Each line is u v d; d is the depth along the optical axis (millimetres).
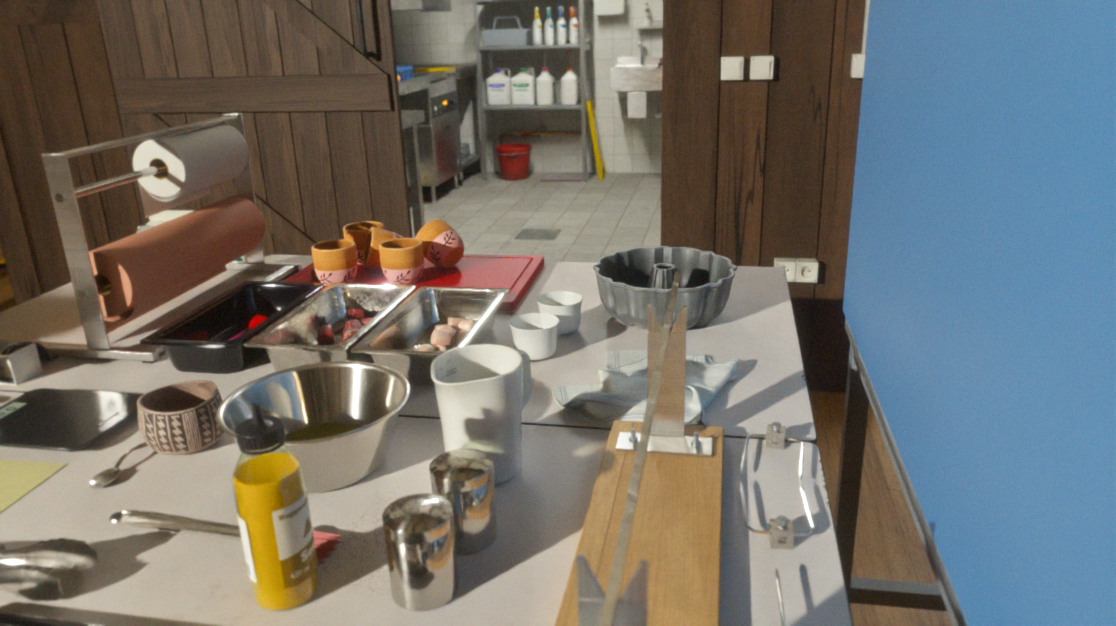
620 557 609
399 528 797
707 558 859
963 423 767
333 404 1180
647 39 6510
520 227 5284
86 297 1434
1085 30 537
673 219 2834
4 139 3233
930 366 887
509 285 1728
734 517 960
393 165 2916
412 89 5371
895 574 1996
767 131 2678
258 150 2997
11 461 1136
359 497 1025
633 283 1672
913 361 962
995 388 684
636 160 6844
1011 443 644
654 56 6543
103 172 3199
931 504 867
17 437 1165
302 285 1630
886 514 2229
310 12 2774
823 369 2909
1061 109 570
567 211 5655
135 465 1117
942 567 841
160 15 2896
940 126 877
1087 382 518
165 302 1717
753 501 989
